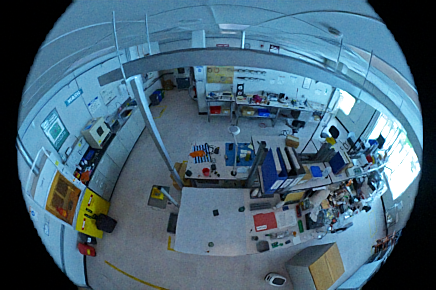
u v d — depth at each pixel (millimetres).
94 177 1617
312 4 201
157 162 2896
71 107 1262
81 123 1637
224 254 1051
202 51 457
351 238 1165
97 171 1725
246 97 3555
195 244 1129
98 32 330
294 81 3303
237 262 1456
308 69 468
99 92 2076
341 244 1192
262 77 3348
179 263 1400
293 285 896
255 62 486
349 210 1145
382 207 1159
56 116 861
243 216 1382
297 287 779
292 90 3546
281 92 3651
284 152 949
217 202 1519
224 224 1316
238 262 1455
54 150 852
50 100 607
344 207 1196
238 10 645
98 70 1816
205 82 3477
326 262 707
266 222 1303
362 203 850
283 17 592
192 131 3696
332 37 547
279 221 1290
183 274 1250
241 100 3385
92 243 1067
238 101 3358
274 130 3765
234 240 1172
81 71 1272
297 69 481
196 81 3431
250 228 1269
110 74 474
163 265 1321
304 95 3570
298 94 3621
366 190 1183
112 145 2249
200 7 564
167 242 1659
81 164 1626
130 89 3409
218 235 1219
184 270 1312
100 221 1290
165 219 1971
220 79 3454
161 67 500
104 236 1388
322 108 3425
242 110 3921
